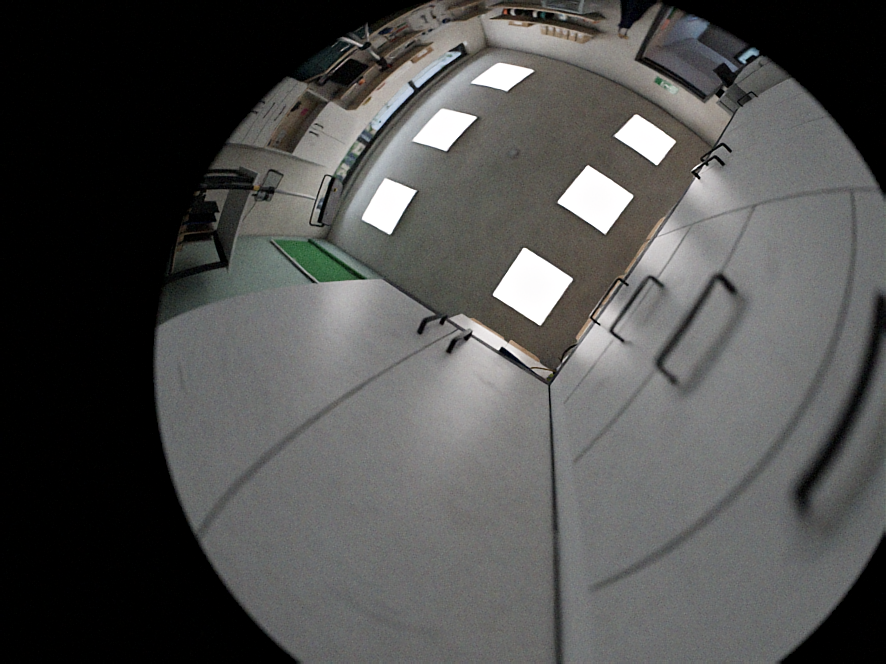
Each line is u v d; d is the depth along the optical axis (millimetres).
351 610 63
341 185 871
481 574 162
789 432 97
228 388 94
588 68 1313
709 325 229
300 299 287
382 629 64
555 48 1023
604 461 275
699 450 163
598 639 96
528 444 405
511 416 452
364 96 784
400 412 284
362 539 125
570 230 2225
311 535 92
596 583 152
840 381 63
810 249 103
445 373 437
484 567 171
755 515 85
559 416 508
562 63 1316
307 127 542
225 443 65
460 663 66
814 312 97
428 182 2024
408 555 140
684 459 172
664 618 79
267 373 156
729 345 187
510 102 1648
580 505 258
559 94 1588
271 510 75
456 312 2516
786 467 83
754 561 63
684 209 472
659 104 1482
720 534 99
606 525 200
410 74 958
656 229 1739
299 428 156
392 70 659
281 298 246
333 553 95
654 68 862
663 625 74
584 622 123
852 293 56
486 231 2238
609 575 149
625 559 151
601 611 121
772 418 112
